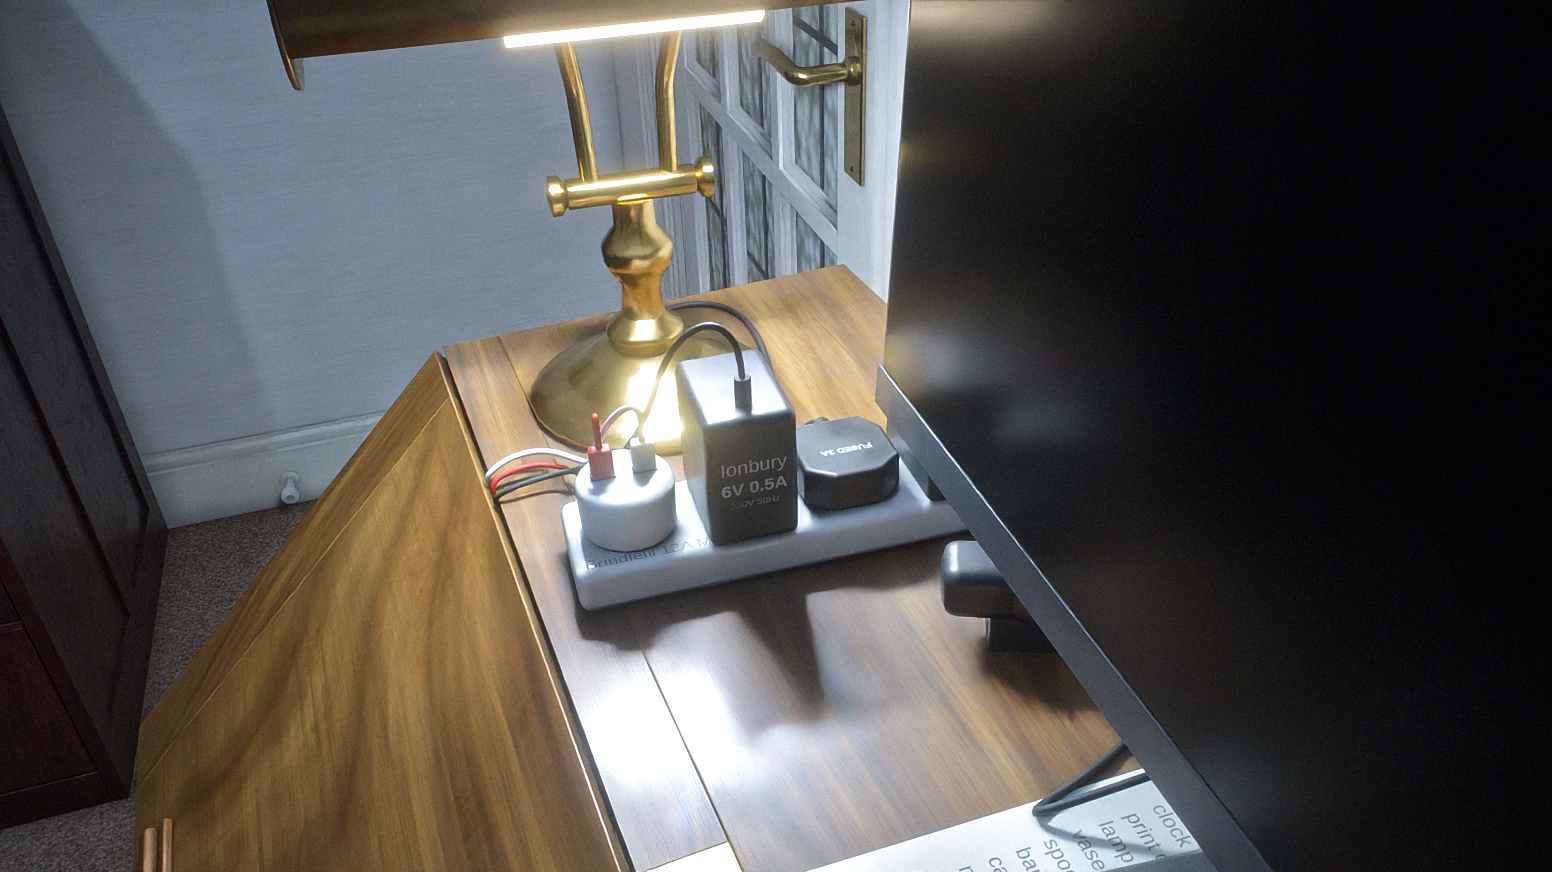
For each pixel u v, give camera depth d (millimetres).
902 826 465
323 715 670
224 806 703
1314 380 263
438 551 664
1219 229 287
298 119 2029
